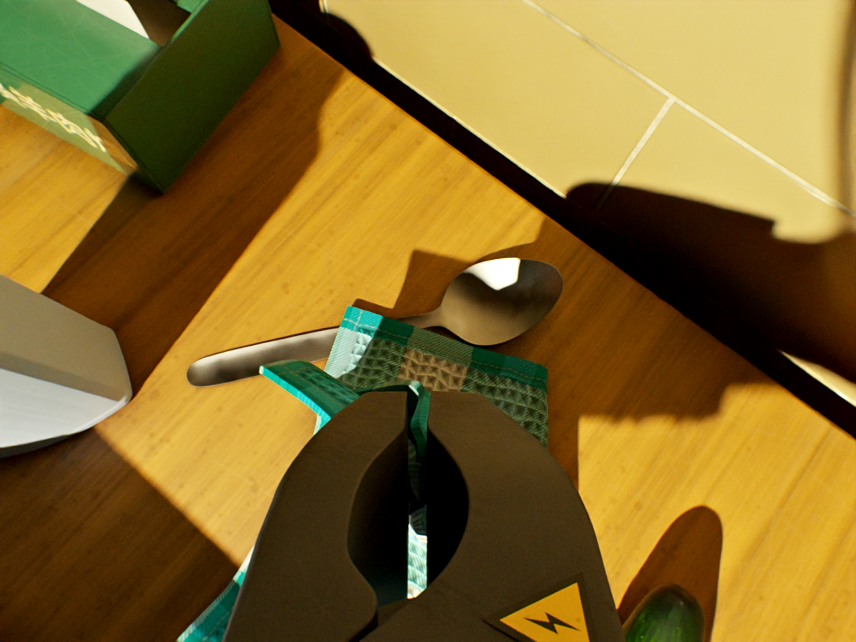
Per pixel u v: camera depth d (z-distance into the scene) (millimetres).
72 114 254
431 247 297
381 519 140
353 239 297
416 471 171
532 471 125
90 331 251
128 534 254
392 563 155
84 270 288
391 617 92
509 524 110
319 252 295
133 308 283
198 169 306
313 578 99
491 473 124
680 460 270
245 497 260
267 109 318
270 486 262
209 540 254
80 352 234
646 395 278
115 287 286
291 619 92
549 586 98
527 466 126
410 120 318
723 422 276
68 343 227
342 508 113
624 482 267
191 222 297
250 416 270
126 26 256
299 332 282
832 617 253
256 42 308
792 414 278
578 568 101
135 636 243
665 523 262
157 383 273
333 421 147
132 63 250
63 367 217
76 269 288
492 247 298
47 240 292
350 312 280
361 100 321
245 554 253
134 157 268
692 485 267
